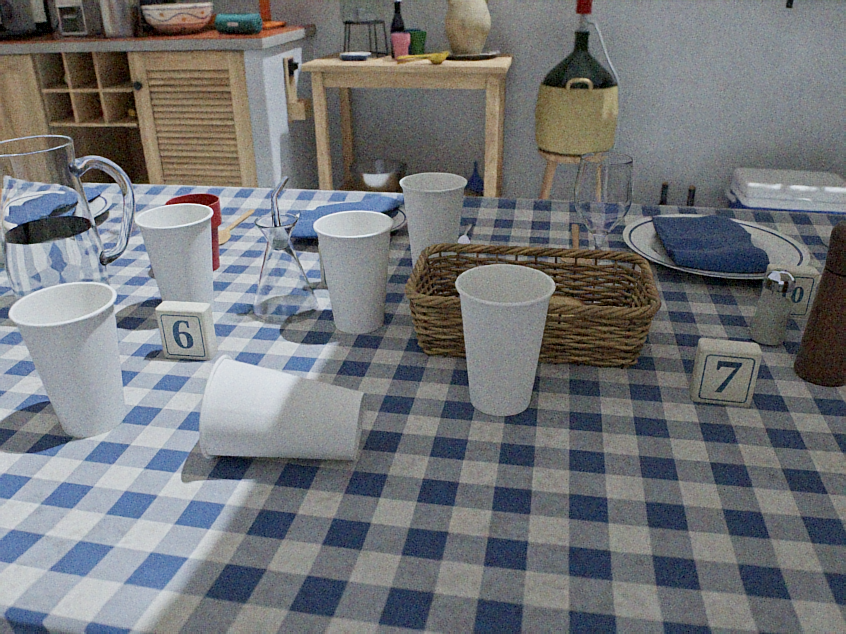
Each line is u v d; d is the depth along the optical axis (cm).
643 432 64.2
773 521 53.4
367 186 303.3
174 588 47.2
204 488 58.0
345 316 81.1
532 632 43.9
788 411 66.7
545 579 48.7
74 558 49.9
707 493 56.5
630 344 72.2
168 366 75.9
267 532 53.2
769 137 297.9
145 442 63.7
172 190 131.6
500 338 62.1
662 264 93.8
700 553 50.7
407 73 271.7
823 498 55.6
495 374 64.3
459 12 272.8
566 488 57.5
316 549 51.5
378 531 53.3
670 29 286.5
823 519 53.4
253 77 266.2
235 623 44.1
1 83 288.4
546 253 84.3
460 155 326.2
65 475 59.5
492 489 57.5
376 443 63.3
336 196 126.2
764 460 60.1
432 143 326.1
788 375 72.5
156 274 83.4
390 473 59.5
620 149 311.8
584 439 63.4
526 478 58.7
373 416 67.1
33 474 59.6
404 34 279.6
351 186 326.9
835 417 65.6
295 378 59.9
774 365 74.4
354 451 62.1
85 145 317.8
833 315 67.6
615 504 55.6
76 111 288.0
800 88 287.0
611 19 289.0
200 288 84.7
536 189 326.8
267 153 278.9
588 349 73.2
